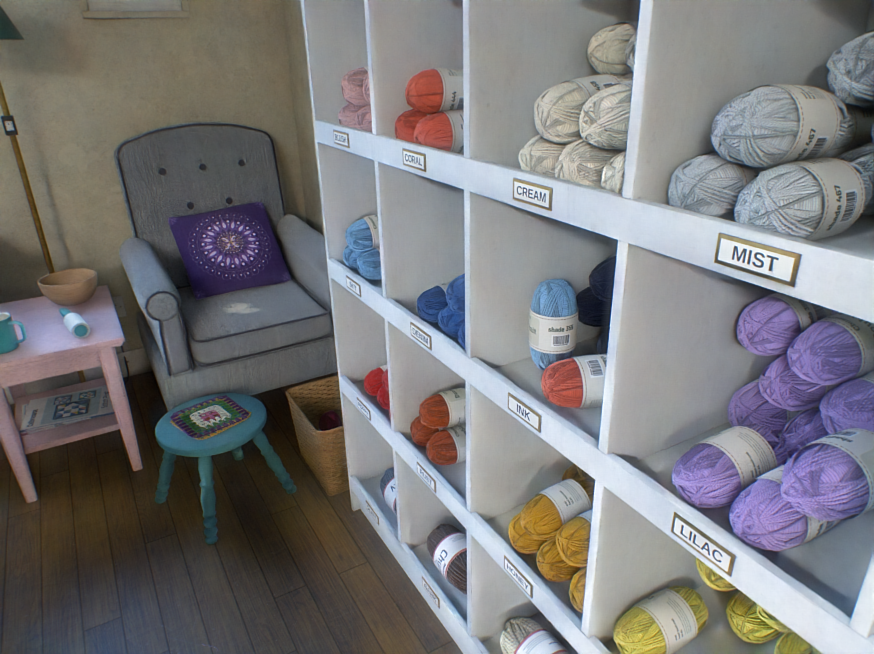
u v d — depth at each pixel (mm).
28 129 2195
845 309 498
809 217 568
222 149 2365
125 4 2203
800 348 733
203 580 1626
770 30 678
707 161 633
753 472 719
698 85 654
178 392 1993
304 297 2246
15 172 2219
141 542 1756
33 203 2155
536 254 1035
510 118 922
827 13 714
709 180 623
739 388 894
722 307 808
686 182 631
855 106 681
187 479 2006
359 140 1223
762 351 795
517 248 1012
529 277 1045
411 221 1257
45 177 2267
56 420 2009
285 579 1623
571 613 965
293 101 2594
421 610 1524
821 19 712
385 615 1514
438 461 1331
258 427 1780
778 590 613
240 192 2427
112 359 1889
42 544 1758
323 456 1839
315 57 1361
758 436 746
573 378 909
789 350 751
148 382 2590
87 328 1852
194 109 2429
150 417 2345
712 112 677
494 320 1040
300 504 1884
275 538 1758
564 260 1071
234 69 2450
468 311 1012
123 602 1568
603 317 1068
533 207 806
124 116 2323
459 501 1204
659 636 889
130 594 1590
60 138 2249
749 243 555
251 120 2545
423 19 1128
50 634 1488
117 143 2341
